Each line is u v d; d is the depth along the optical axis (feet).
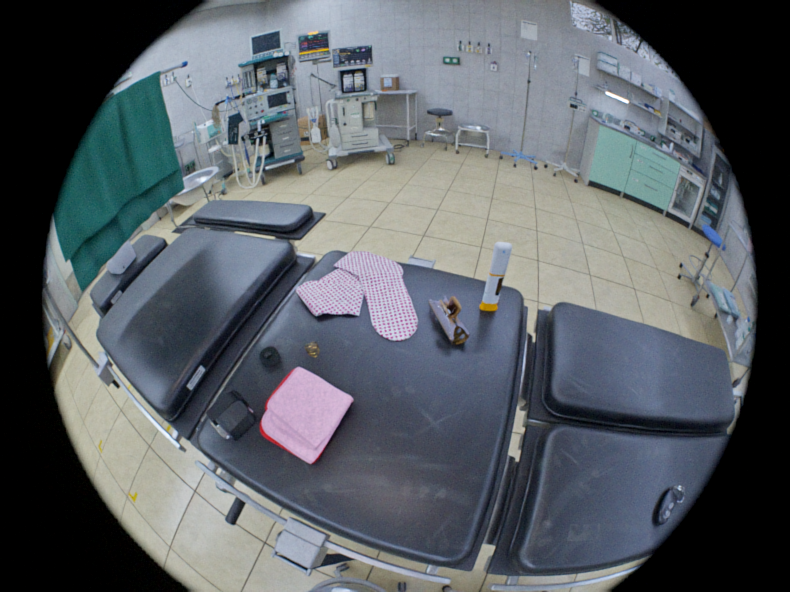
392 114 12.568
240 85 10.559
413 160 10.942
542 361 1.599
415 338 1.561
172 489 2.884
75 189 0.927
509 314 1.651
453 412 1.257
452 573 2.422
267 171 11.215
